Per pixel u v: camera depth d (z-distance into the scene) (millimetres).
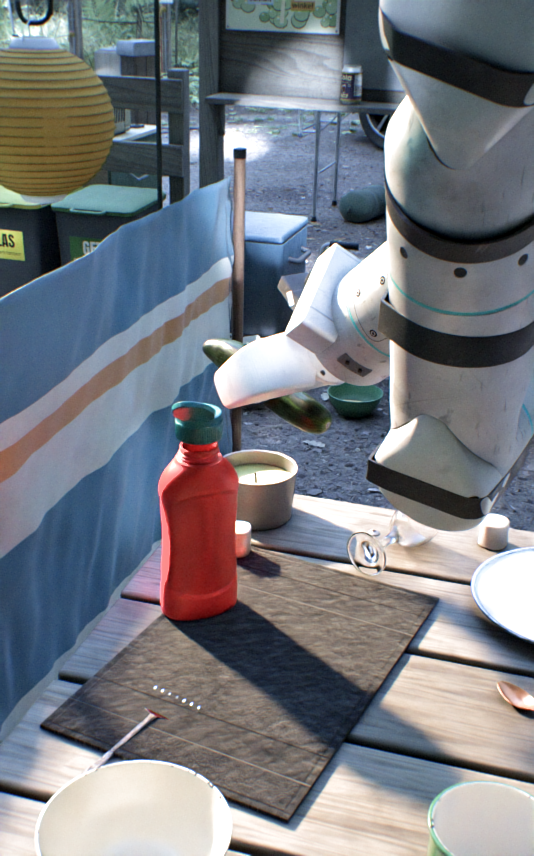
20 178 1907
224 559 1015
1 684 1369
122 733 875
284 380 988
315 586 1089
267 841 778
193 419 933
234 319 2048
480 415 755
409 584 1106
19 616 1396
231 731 881
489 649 1004
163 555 1014
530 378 844
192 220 1809
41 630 1471
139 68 7289
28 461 1342
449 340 698
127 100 3718
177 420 954
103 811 768
